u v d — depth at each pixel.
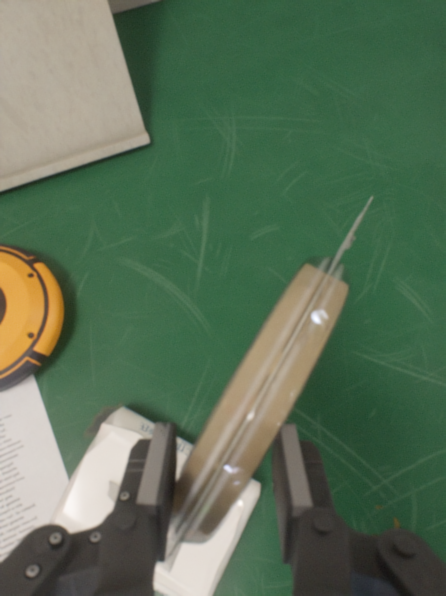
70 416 0.386
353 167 0.476
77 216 0.450
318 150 0.482
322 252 0.442
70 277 0.428
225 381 0.398
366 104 0.504
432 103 0.507
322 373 0.402
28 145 0.440
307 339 0.144
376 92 0.510
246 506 0.331
